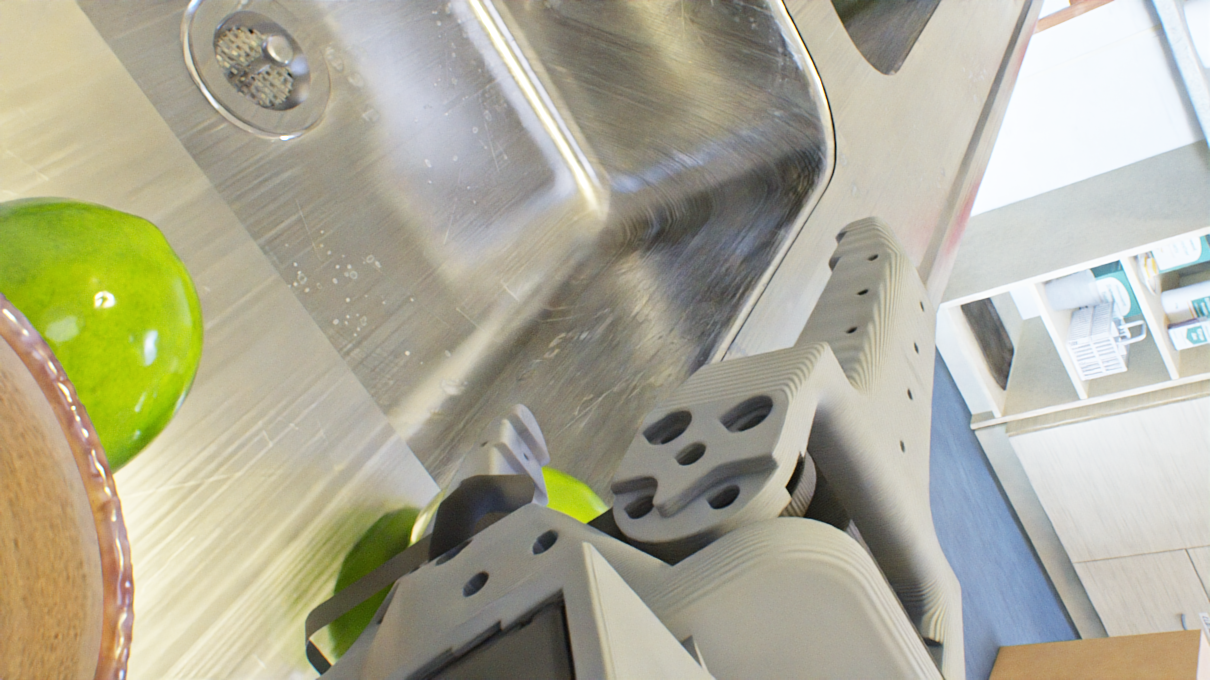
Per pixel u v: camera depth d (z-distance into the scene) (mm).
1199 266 3138
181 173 267
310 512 271
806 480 100
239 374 265
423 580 110
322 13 550
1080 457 2936
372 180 546
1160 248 2783
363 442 290
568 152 681
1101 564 3108
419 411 525
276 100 517
